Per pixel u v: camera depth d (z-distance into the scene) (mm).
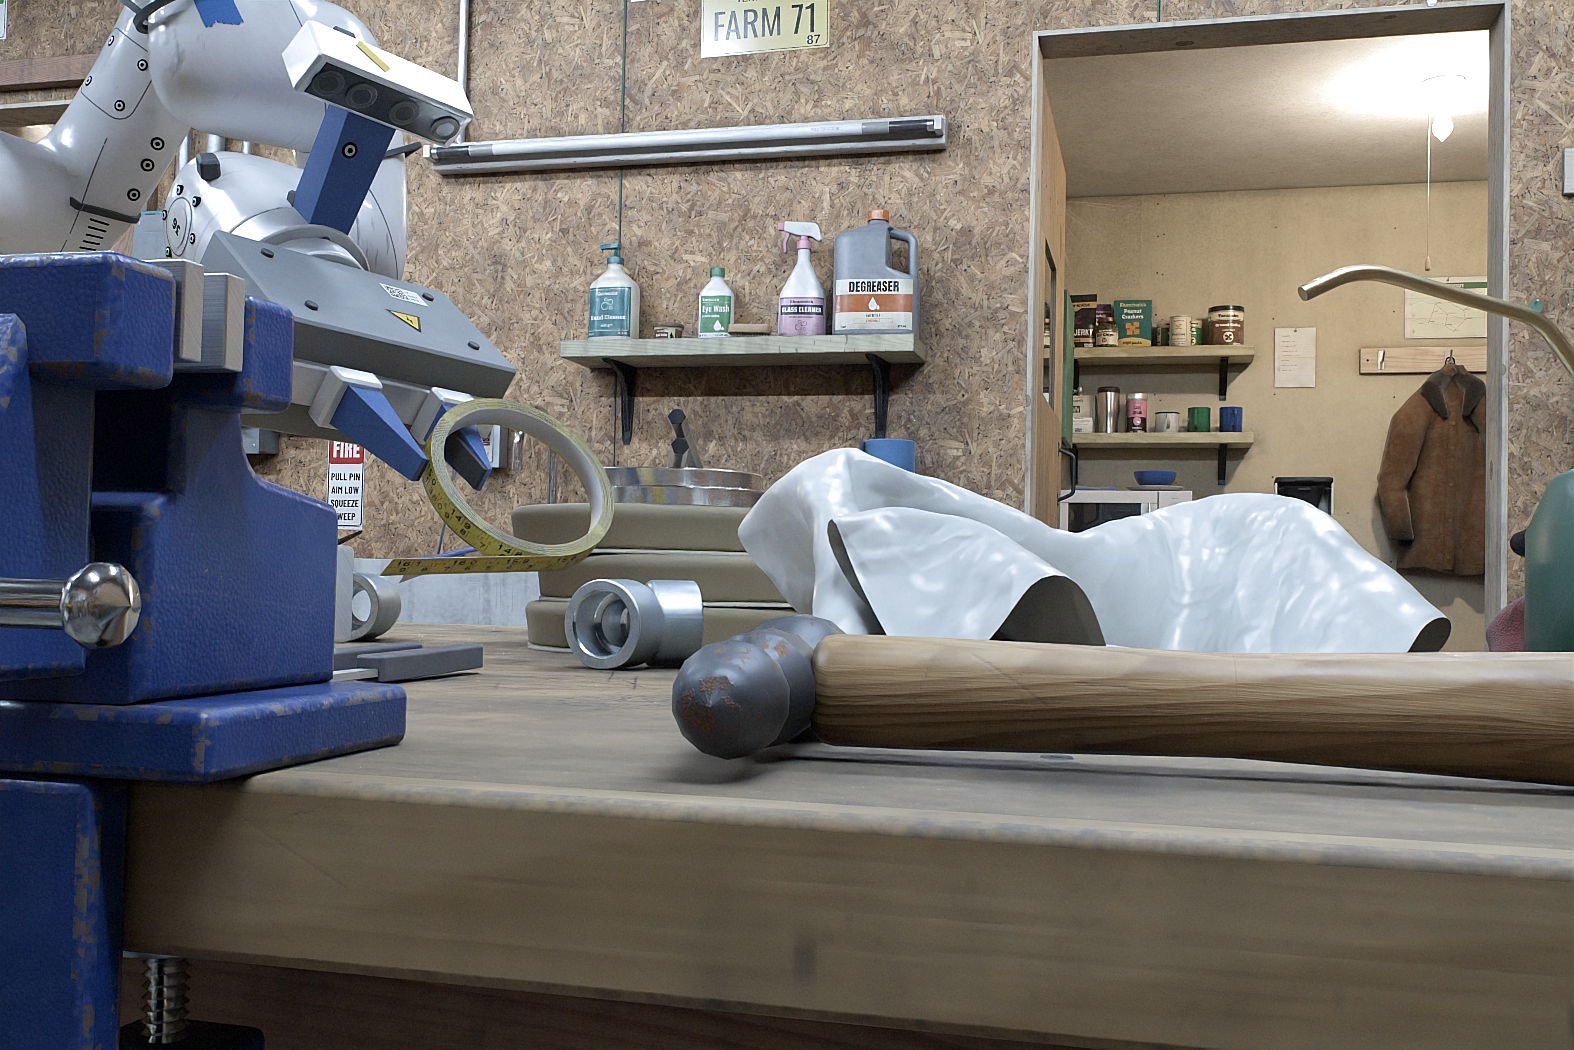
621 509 722
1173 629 566
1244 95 4265
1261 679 301
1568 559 481
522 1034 342
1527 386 2882
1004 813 252
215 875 276
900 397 3195
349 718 308
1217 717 301
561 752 324
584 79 3411
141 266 246
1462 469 4958
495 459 3374
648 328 3348
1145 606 551
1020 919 238
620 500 743
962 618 457
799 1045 326
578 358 3229
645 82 3373
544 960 258
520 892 260
